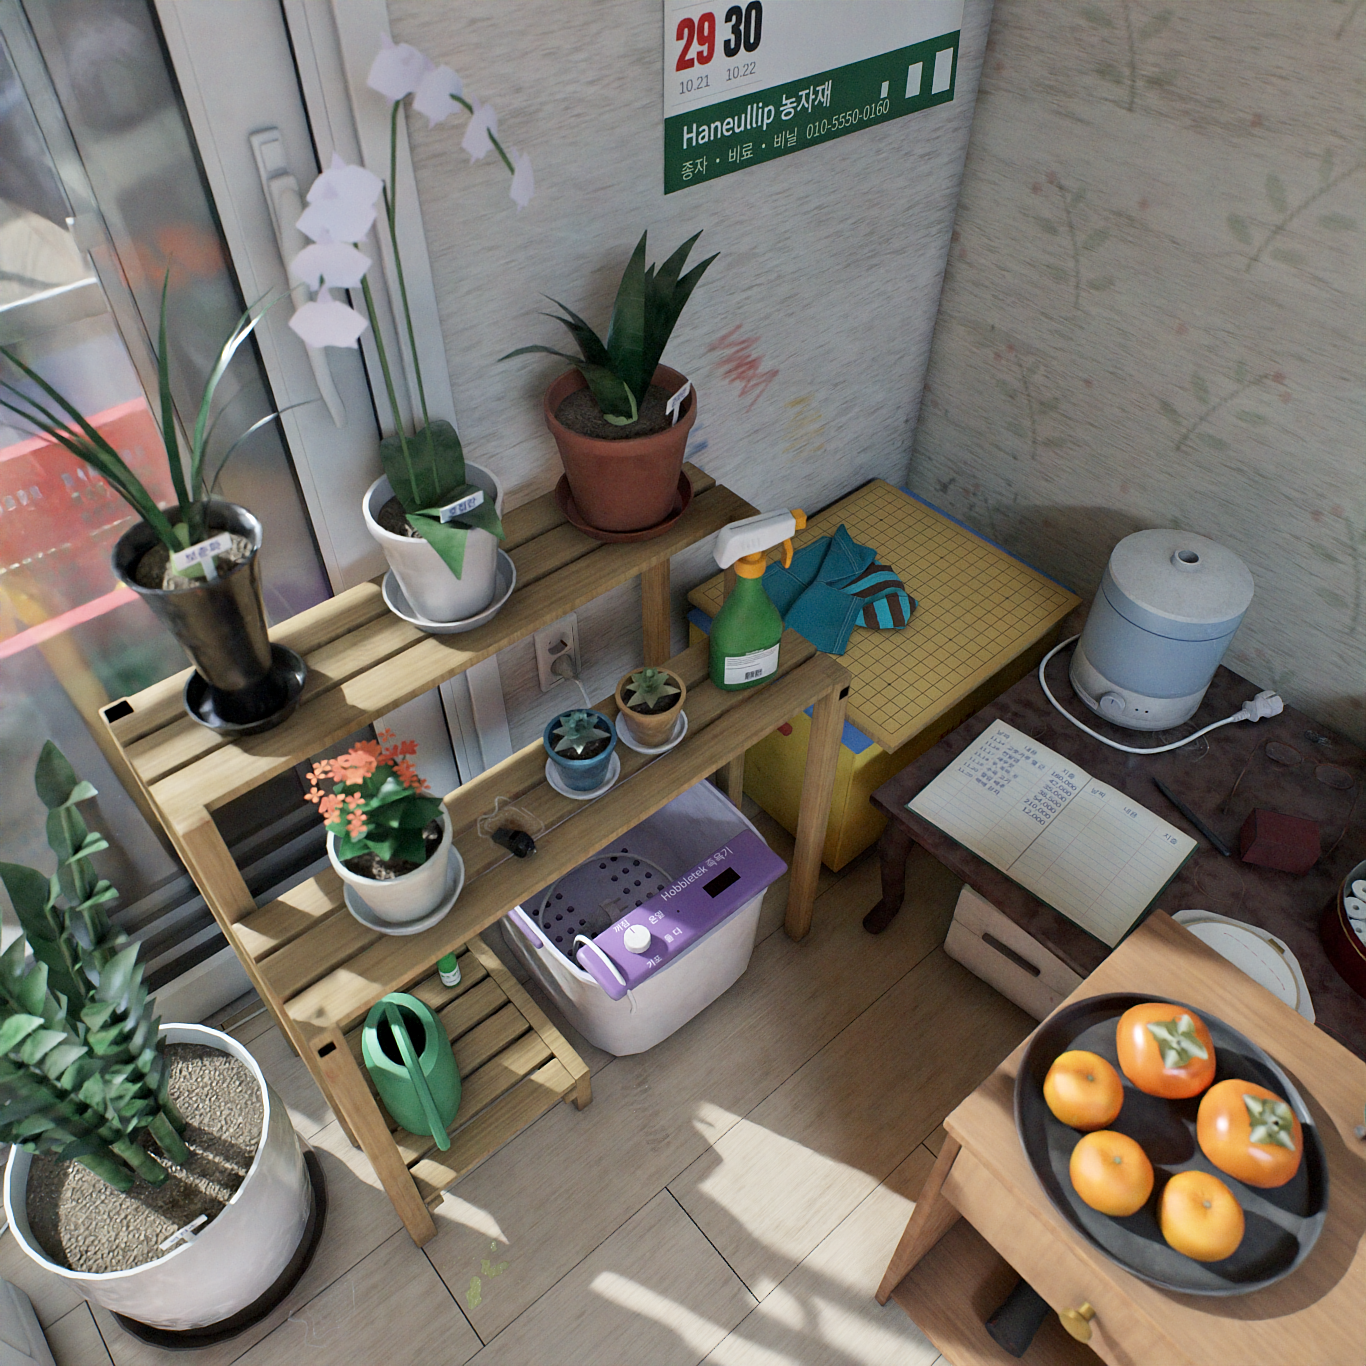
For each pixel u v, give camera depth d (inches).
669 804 67.26
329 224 32.46
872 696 62.25
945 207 65.41
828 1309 53.42
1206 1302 33.81
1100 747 60.67
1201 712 62.41
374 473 49.82
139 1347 52.40
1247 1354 32.86
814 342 64.40
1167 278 58.16
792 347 63.32
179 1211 46.34
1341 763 59.85
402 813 38.92
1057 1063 37.39
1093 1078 36.79
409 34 39.29
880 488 75.43
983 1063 61.83
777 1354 52.12
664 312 45.76
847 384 68.94
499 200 45.43
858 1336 52.63
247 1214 46.94
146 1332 52.10
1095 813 57.09
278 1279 54.25
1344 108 48.33
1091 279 61.56
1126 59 54.45
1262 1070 38.52
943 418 74.94
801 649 52.06
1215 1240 33.38
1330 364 53.89
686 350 57.70
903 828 57.61
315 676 43.35
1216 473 61.32
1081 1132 37.23
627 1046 60.55
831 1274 54.47
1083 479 68.44
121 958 37.29
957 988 64.96
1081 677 62.32
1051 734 61.32
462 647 44.42
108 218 37.22
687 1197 56.97
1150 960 41.76
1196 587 56.08
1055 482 70.21
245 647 39.04
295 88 38.44
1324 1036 39.67
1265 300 54.82
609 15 44.02
